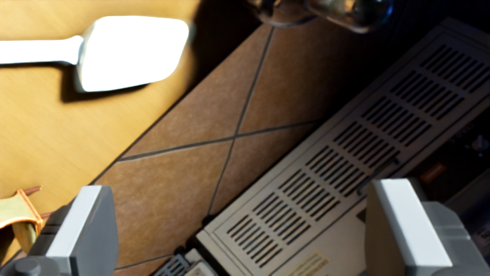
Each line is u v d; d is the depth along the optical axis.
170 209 1.843
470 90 1.646
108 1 0.449
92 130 0.522
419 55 1.679
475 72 1.570
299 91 1.727
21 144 0.502
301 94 1.739
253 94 1.663
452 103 1.574
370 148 1.749
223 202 1.923
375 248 0.128
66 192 0.558
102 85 0.472
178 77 0.521
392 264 0.112
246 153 1.813
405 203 0.120
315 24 1.585
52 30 0.446
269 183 1.800
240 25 0.511
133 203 1.760
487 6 1.807
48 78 0.471
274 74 1.645
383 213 0.119
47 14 0.436
